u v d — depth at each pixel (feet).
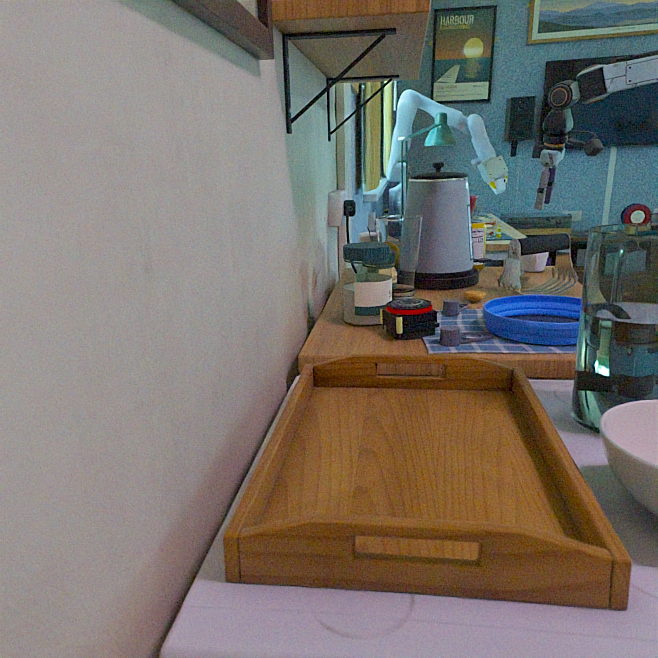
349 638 1.220
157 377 1.348
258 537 1.341
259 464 1.660
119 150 1.170
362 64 3.609
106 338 1.119
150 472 1.320
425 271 4.023
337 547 1.324
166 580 1.425
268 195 2.429
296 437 2.017
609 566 1.257
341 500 1.641
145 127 1.285
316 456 1.885
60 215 0.973
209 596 1.347
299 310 3.175
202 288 1.640
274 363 2.566
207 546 1.716
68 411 0.999
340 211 4.352
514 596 1.304
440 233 3.950
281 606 1.310
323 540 1.323
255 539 1.343
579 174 14.751
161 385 1.370
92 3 1.081
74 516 1.025
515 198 15.066
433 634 1.226
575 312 3.168
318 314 3.895
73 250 1.010
